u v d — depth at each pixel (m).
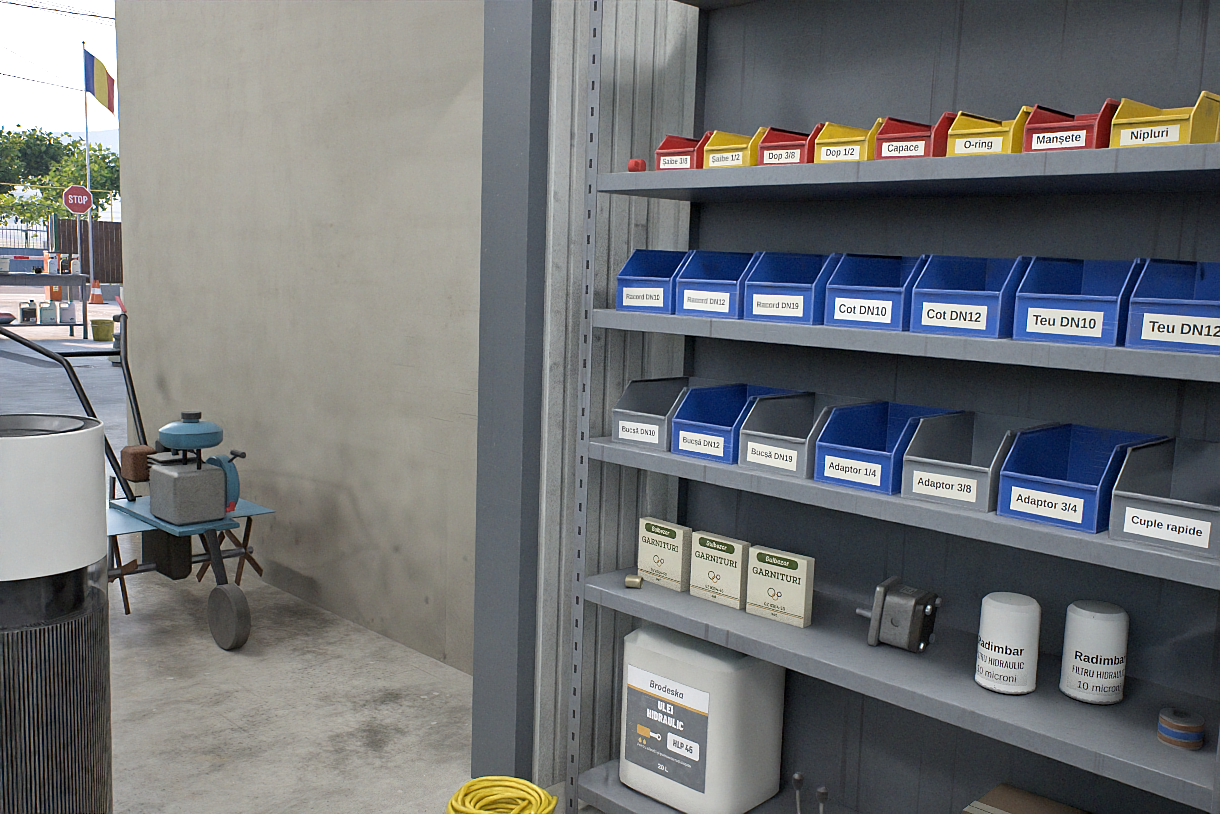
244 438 4.172
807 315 1.918
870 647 1.990
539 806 2.272
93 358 12.225
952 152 1.719
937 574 2.135
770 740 2.300
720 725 2.188
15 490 1.464
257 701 3.040
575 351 2.494
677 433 2.157
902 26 2.105
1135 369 1.514
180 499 3.442
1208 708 1.766
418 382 3.360
